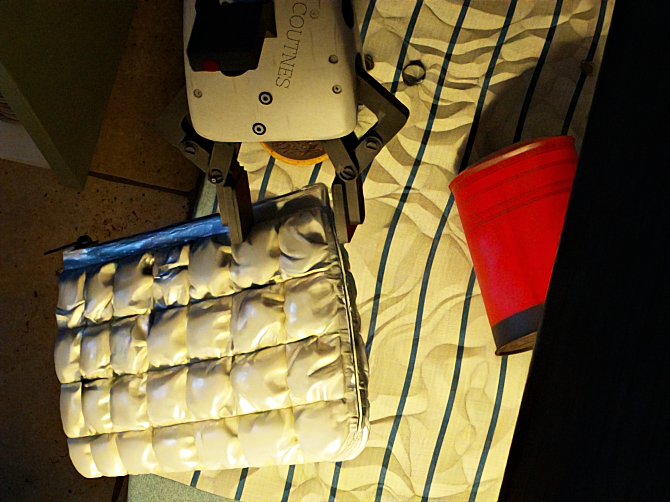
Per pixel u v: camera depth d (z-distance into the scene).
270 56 0.976
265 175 1.434
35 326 2.320
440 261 1.423
